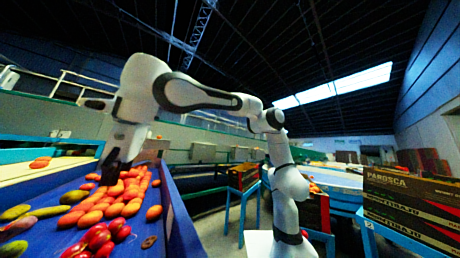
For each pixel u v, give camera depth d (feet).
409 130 37.174
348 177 7.462
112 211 1.294
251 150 8.833
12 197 1.343
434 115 25.223
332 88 46.239
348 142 62.414
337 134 67.780
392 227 2.620
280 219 1.408
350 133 62.755
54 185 1.941
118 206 1.351
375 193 2.935
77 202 1.568
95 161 3.167
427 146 29.564
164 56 38.039
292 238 1.301
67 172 2.178
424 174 3.108
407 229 2.453
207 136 6.302
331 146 68.120
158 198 1.879
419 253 2.266
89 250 0.905
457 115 21.606
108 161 0.712
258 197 5.628
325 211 2.511
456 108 19.801
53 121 3.024
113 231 0.976
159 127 4.754
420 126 30.977
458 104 19.198
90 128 3.461
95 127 3.534
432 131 26.765
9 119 2.609
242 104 1.203
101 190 1.731
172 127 5.108
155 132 4.633
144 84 0.803
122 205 1.390
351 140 61.602
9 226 0.969
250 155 8.712
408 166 33.156
